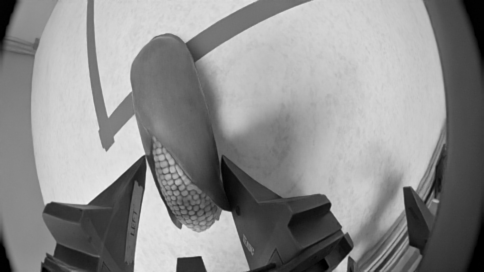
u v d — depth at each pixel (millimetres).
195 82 108
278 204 65
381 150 146
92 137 154
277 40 143
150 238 159
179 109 94
